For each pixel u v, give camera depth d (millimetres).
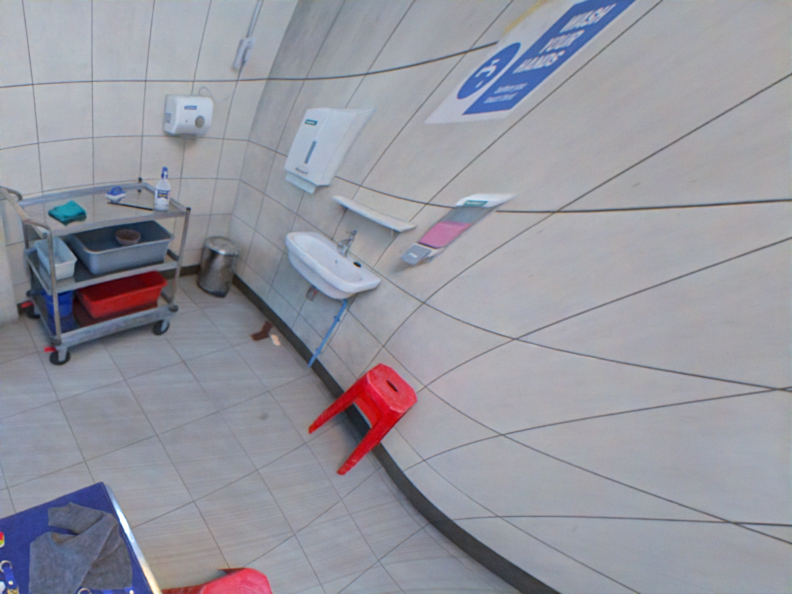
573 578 1168
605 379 975
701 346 902
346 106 1249
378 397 1287
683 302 897
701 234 873
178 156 1745
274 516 1533
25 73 1166
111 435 1817
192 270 2605
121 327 2009
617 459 1012
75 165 1633
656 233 894
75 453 1761
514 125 981
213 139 1688
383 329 1423
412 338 1289
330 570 1341
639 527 1043
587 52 922
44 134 1425
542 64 954
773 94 830
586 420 1014
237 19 1286
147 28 1190
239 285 2520
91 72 1237
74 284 1670
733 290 871
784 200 836
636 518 1040
